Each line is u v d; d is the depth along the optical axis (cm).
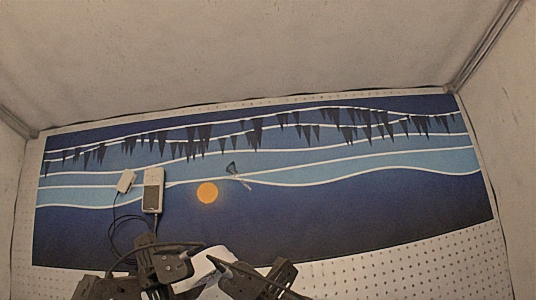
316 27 65.6
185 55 69.3
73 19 51.9
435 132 82.8
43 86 68.6
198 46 67.2
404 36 69.1
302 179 78.1
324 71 80.3
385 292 66.2
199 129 84.9
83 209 75.4
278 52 71.6
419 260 67.9
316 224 73.2
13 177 76.7
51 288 65.7
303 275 68.1
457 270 65.7
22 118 78.6
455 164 78.3
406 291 64.8
